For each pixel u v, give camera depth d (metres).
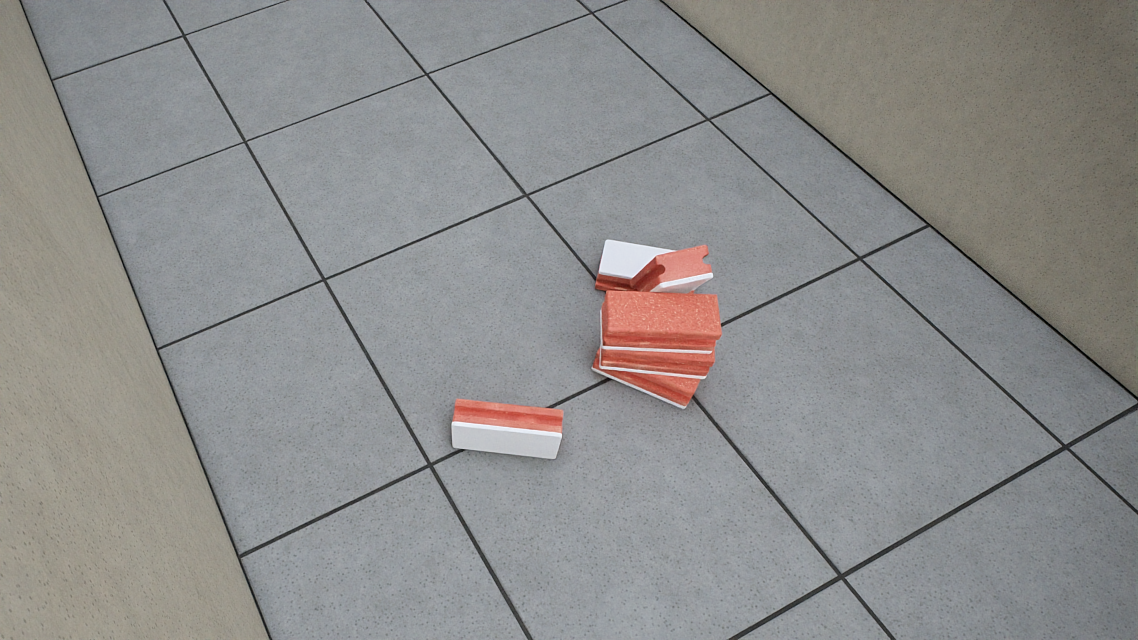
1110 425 0.912
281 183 1.200
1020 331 0.984
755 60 1.247
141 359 0.889
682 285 0.870
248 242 1.140
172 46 1.402
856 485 0.889
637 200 1.139
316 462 0.944
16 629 0.296
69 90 1.351
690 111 1.233
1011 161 0.939
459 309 1.053
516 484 0.914
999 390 0.943
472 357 1.011
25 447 0.396
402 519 0.899
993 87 0.919
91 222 1.022
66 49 1.413
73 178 1.054
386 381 1.000
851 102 1.114
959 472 0.890
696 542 0.865
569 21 1.375
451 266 1.094
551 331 1.025
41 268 0.619
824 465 0.904
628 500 0.895
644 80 1.279
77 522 0.419
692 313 0.863
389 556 0.877
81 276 0.771
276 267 1.112
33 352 0.489
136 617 0.440
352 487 0.924
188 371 1.025
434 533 0.888
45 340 0.529
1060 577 0.822
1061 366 0.954
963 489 0.879
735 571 0.846
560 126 1.231
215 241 1.145
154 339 1.058
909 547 0.849
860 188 1.127
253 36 1.402
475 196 1.164
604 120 1.233
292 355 1.029
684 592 0.837
